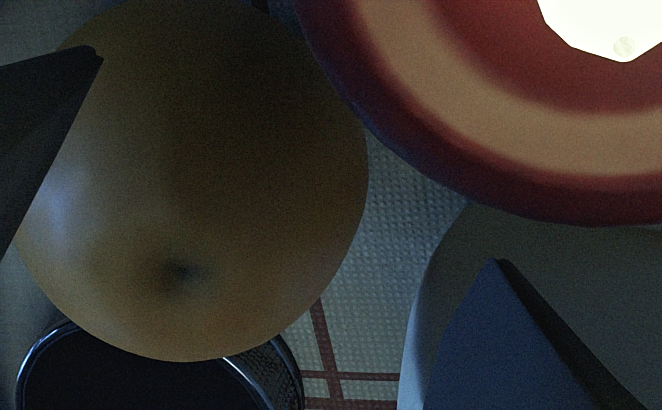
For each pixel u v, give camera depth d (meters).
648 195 0.085
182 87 0.189
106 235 0.189
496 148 0.087
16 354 0.299
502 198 0.088
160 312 0.198
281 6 0.237
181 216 0.187
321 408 0.284
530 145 0.087
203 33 0.197
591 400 0.093
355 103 0.087
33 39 0.255
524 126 0.087
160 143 0.186
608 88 0.086
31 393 0.275
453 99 0.087
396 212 0.254
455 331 0.125
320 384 0.280
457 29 0.087
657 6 0.062
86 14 0.249
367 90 0.086
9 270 0.286
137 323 0.199
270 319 0.205
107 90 0.191
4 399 0.307
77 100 0.104
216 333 0.201
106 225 0.189
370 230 0.258
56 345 0.266
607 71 0.086
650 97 0.086
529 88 0.088
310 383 0.281
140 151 0.186
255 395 0.259
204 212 0.188
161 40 0.195
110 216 0.188
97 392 0.270
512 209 0.089
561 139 0.087
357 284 0.265
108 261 0.192
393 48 0.085
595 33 0.061
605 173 0.086
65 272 0.196
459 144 0.086
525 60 0.087
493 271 0.123
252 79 0.194
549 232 0.235
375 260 0.261
